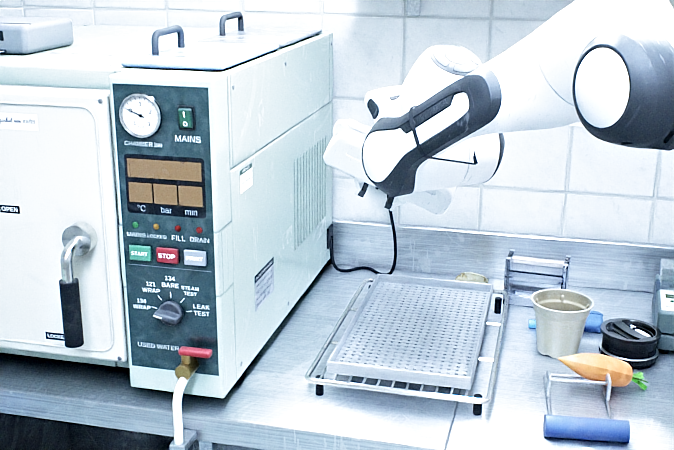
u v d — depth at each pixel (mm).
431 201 1351
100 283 1221
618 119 765
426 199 1351
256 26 1711
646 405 1259
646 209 1635
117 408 1258
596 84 772
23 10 1821
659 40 754
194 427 1236
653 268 1641
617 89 757
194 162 1134
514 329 1501
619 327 1399
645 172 1616
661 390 1301
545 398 1277
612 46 763
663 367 1370
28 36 1302
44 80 1209
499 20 1601
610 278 1666
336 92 1711
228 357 1232
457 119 1003
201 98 1106
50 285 1242
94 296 1230
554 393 1291
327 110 1650
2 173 1208
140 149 1147
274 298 1420
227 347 1225
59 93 1154
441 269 1742
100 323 1241
